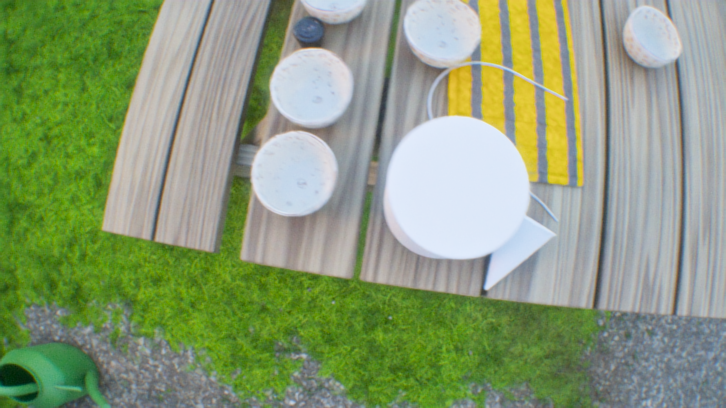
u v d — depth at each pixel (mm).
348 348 1249
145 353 1242
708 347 1239
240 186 1305
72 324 1249
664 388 1224
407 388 1235
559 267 534
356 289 1270
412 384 1236
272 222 539
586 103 561
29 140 1326
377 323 1258
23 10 1400
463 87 558
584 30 576
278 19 1373
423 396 1232
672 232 539
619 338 1249
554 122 553
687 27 582
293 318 1259
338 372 1240
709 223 541
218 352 1245
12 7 1404
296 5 576
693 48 577
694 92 567
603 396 1226
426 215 403
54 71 1359
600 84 565
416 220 403
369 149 550
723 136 558
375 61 565
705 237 538
